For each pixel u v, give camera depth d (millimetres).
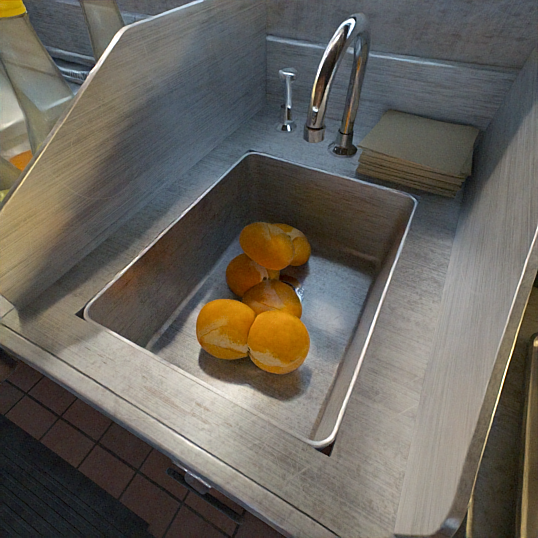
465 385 177
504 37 397
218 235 478
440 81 435
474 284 229
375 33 450
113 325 341
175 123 388
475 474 146
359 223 472
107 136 312
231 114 488
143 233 364
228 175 446
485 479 213
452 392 190
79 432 943
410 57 439
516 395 248
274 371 361
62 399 1003
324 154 469
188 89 387
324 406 360
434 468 174
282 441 227
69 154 285
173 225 375
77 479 868
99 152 310
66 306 301
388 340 277
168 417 238
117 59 293
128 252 345
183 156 424
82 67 691
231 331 354
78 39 676
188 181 428
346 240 505
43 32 709
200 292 464
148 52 319
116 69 295
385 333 282
